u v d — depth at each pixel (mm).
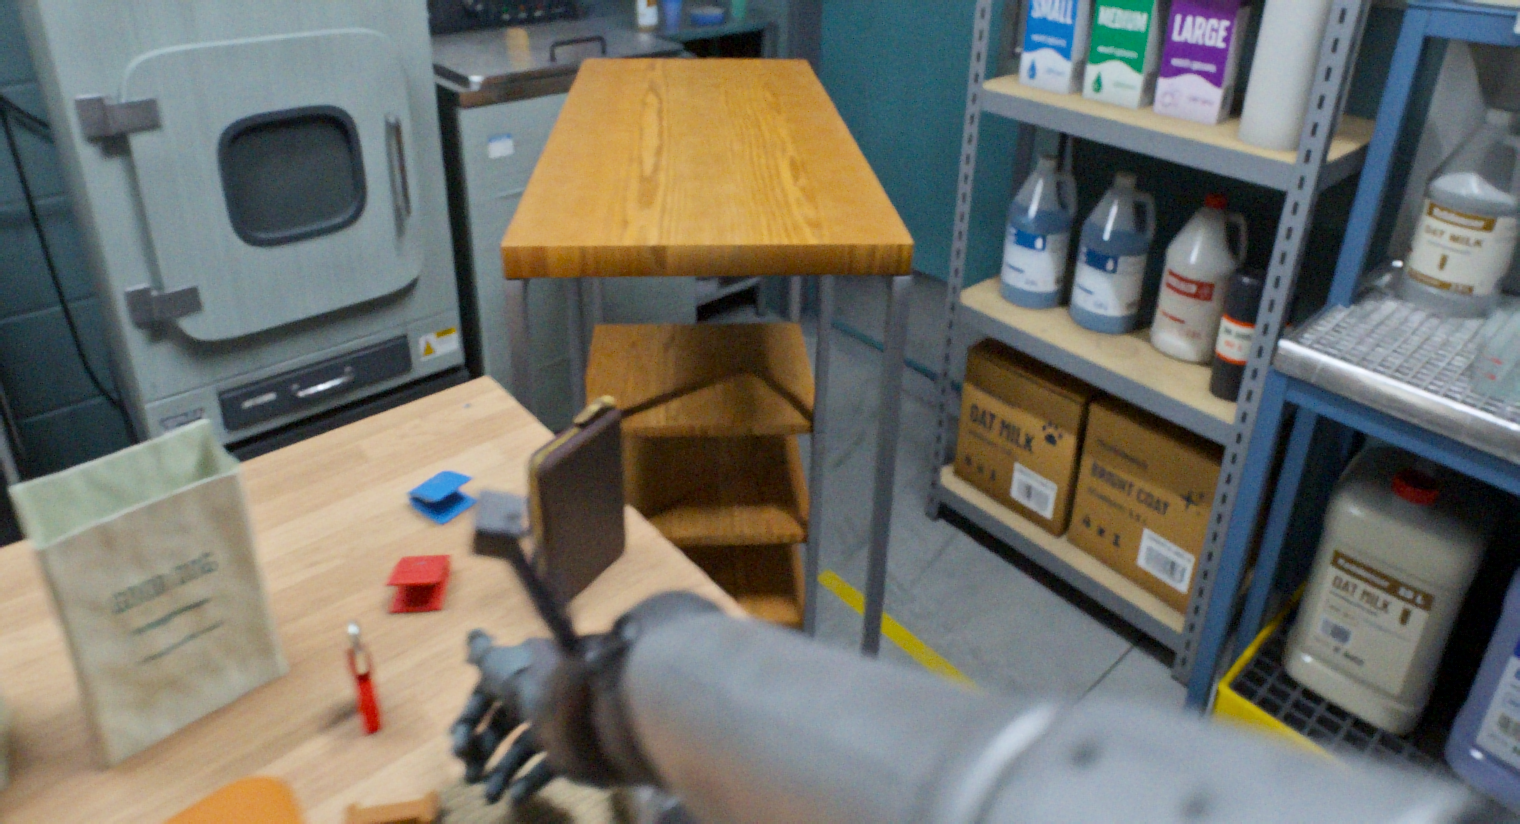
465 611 755
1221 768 167
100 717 607
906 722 240
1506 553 1842
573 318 1692
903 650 2041
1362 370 1431
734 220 1147
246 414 1930
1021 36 2527
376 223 1968
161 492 669
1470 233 1549
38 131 2155
